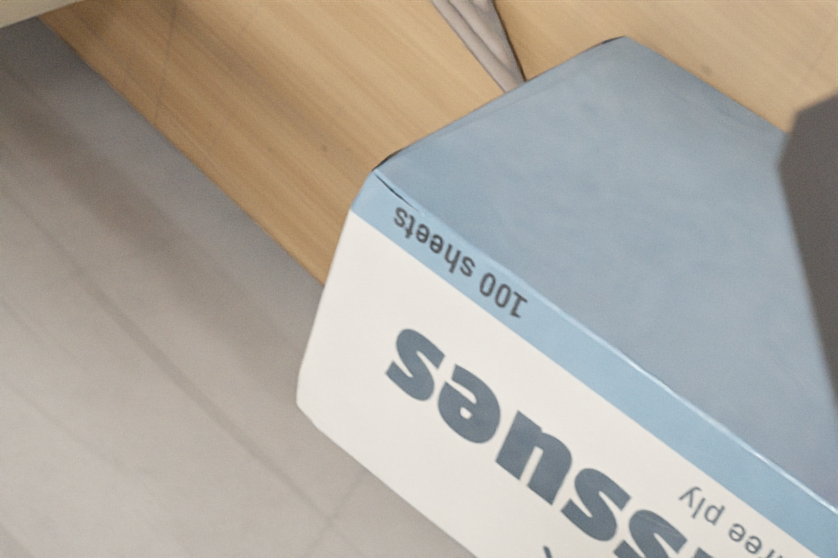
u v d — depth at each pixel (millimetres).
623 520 334
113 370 499
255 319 537
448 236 334
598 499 336
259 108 519
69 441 474
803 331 342
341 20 483
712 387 319
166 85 542
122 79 554
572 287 331
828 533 304
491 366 340
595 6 426
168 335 517
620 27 424
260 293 546
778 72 401
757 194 378
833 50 390
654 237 353
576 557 347
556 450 338
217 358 518
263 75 512
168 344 514
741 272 352
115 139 569
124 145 569
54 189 541
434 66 468
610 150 375
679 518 325
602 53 409
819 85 396
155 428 490
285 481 495
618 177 367
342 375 371
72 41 563
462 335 342
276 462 499
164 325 519
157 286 529
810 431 317
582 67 401
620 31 424
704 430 313
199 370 512
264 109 518
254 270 552
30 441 469
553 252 338
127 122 577
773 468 307
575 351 325
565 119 379
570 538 346
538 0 436
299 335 539
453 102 469
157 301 525
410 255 343
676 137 387
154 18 532
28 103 564
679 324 331
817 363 335
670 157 380
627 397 321
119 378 497
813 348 338
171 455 485
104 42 553
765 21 398
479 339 340
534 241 339
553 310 325
